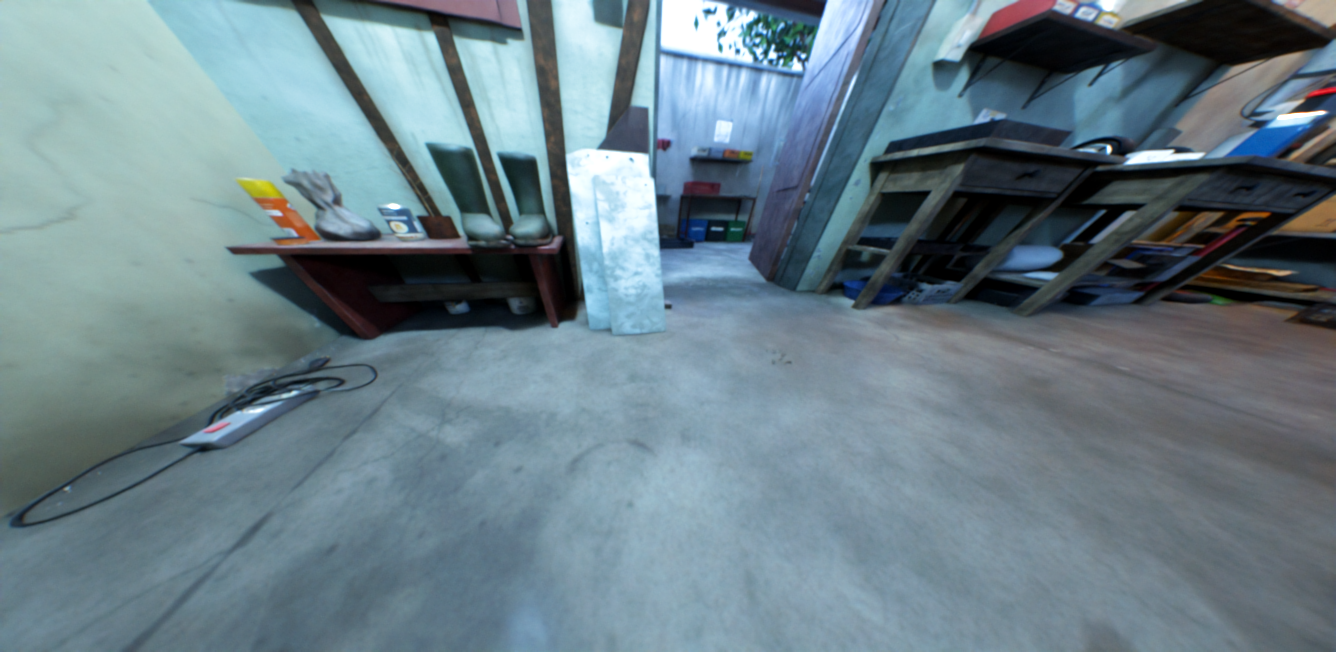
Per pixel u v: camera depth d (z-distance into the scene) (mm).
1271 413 641
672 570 323
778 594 306
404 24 607
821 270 1422
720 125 2960
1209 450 528
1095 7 741
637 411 571
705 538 356
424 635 268
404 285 835
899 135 1021
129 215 474
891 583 319
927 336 983
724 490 417
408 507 378
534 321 981
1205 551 363
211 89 600
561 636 271
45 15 420
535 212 776
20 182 387
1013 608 302
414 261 955
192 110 567
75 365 410
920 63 875
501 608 288
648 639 271
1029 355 873
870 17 915
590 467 445
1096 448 522
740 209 3690
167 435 473
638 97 781
